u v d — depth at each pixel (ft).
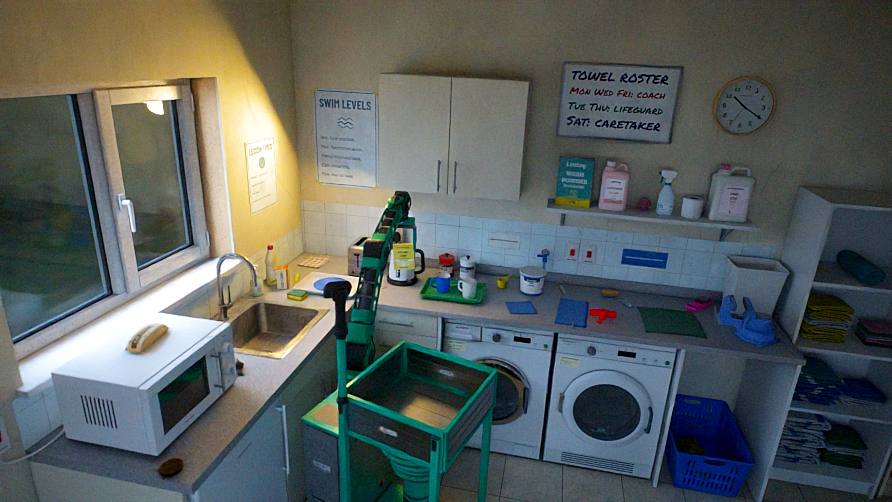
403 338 9.946
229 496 6.407
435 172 9.728
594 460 10.061
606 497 9.560
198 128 8.739
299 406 8.161
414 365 7.859
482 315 9.406
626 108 9.647
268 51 9.750
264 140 9.905
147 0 6.870
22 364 6.119
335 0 10.115
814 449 9.993
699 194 9.908
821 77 8.932
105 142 6.954
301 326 9.476
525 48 9.712
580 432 9.735
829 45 8.767
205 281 8.487
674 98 9.437
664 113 9.547
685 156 9.748
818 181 9.439
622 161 9.997
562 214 10.518
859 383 9.896
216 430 6.294
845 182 9.358
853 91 8.903
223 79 8.560
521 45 9.709
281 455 7.650
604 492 9.669
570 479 9.934
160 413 5.767
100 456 5.820
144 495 5.692
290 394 7.815
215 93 8.485
